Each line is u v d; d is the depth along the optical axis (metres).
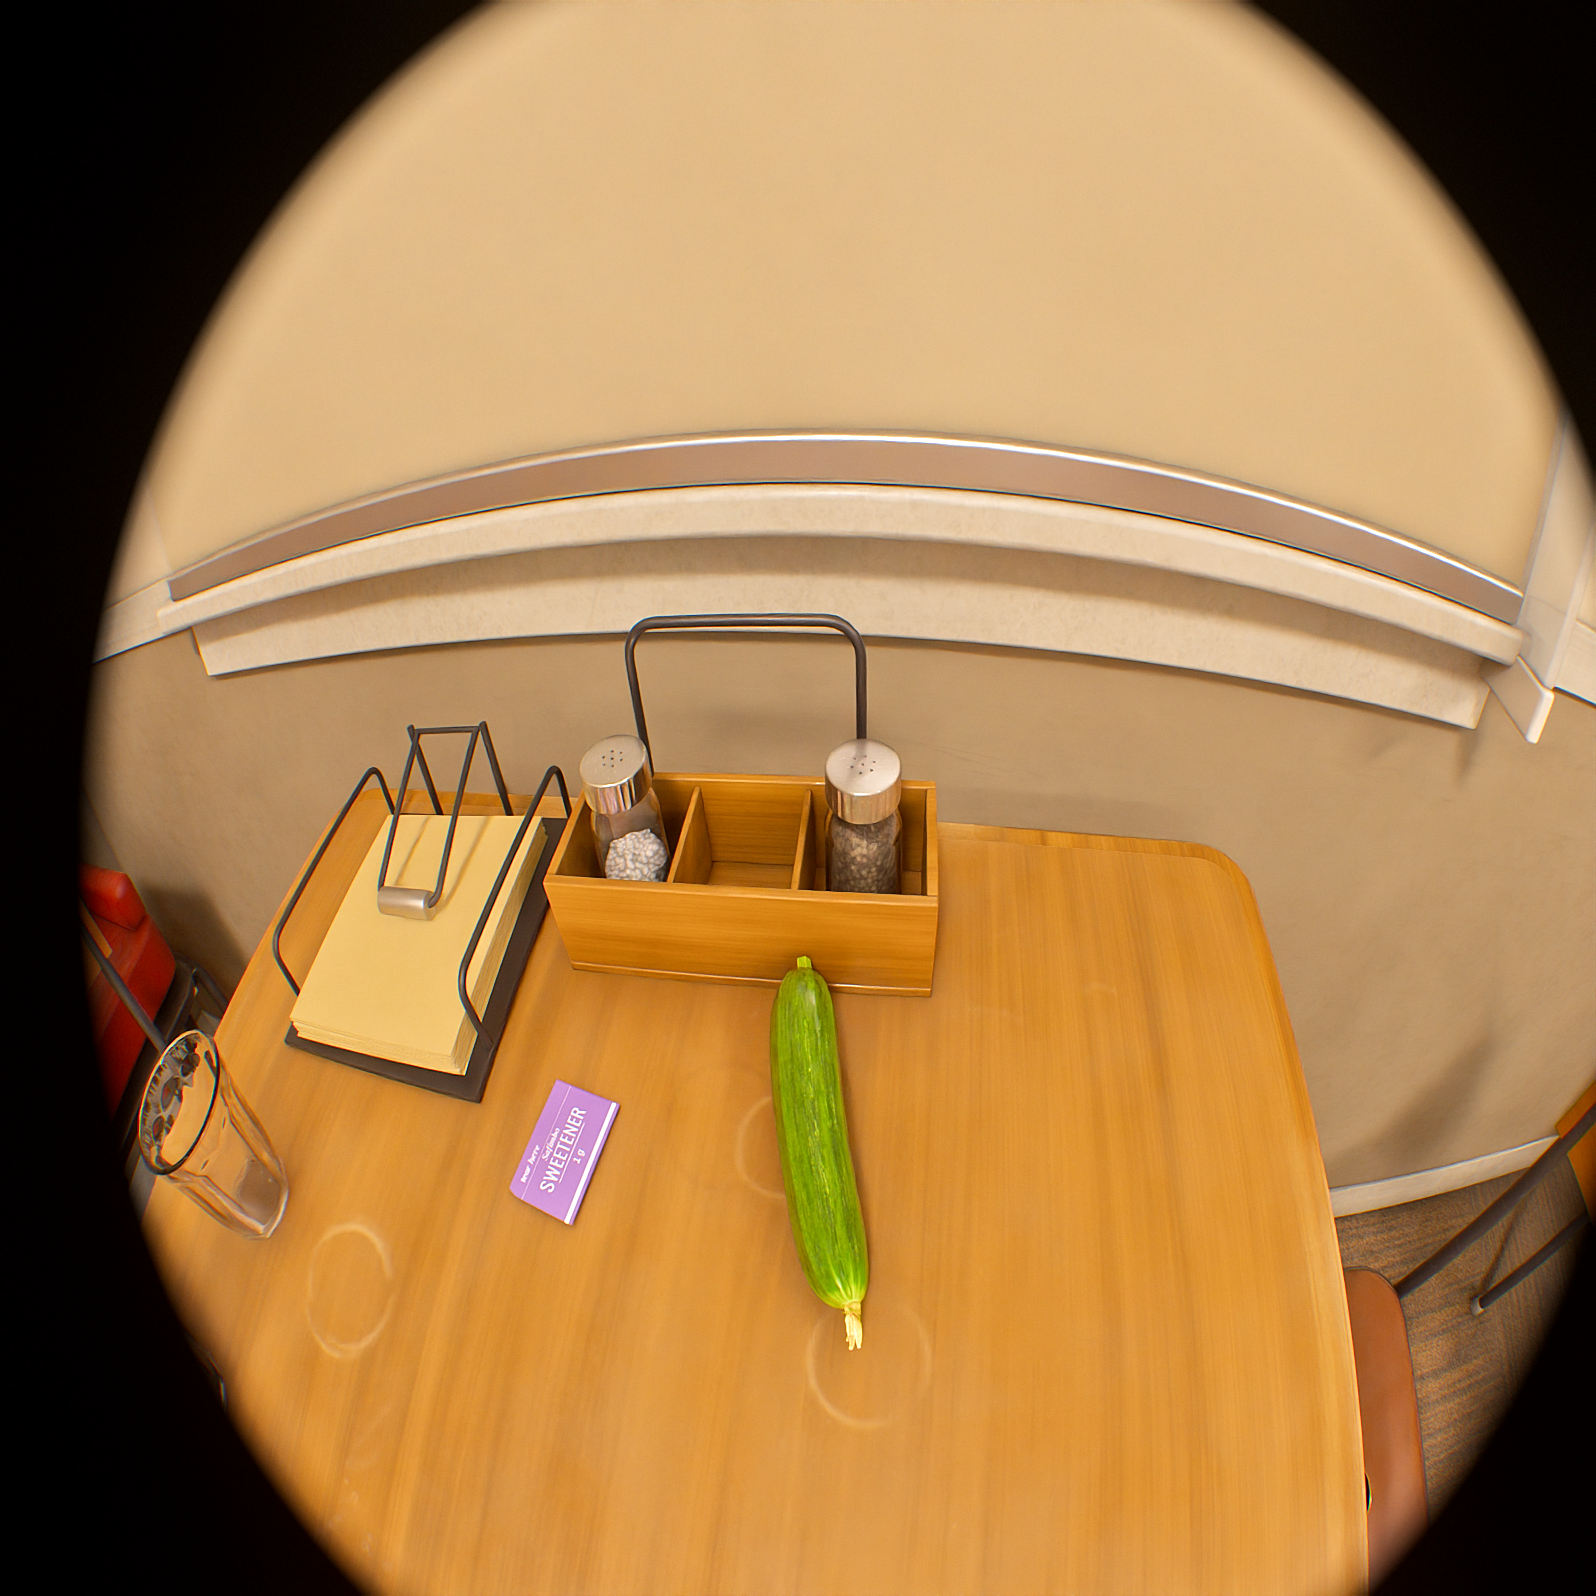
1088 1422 0.246
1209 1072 0.356
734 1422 0.250
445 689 0.532
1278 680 0.443
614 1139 0.335
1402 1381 0.426
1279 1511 0.201
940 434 0.358
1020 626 0.450
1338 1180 0.906
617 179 0.280
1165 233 0.276
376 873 0.419
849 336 0.334
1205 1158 0.323
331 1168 0.301
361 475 0.380
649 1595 0.195
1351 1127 0.809
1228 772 0.510
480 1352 0.255
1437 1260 0.465
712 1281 0.291
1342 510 0.343
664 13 0.221
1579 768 0.434
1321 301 0.274
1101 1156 0.329
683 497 0.383
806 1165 0.296
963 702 0.504
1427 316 0.254
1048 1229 0.307
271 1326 0.231
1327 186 0.232
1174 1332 0.268
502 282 0.311
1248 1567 0.187
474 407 0.358
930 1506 0.227
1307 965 0.625
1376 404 0.298
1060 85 0.237
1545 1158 0.365
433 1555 0.184
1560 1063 0.723
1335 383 0.299
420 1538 0.187
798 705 0.518
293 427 0.351
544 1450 0.230
